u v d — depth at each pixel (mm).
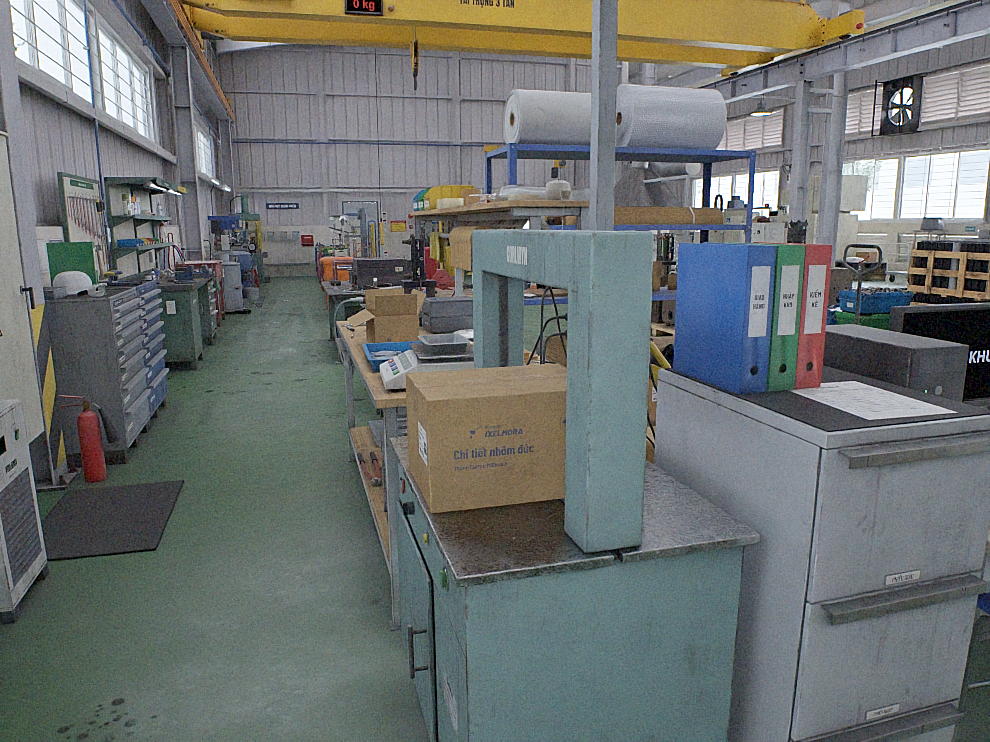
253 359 7595
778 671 1419
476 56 20564
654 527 1441
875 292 6807
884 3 12258
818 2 17617
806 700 1369
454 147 21074
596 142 2194
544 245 1428
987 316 2010
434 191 3603
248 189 19580
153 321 5259
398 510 2031
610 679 1401
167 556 3039
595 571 1340
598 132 2178
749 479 1480
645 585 1377
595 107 2182
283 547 3127
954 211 17458
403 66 20220
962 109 17032
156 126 9470
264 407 5567
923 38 10655
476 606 1286
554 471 1577
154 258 8631
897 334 1834
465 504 1536
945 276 6903
